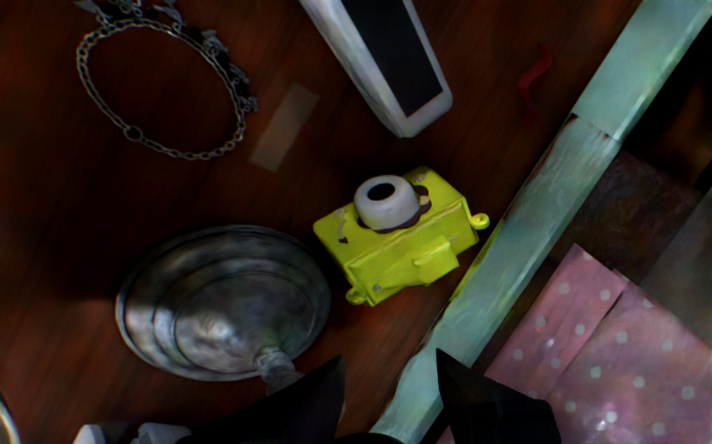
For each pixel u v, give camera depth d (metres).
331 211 0.355
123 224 0.280
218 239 0.307
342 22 0.244
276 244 0.331
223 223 0.313
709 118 0.453
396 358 0.488
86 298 0.289
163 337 0.310
